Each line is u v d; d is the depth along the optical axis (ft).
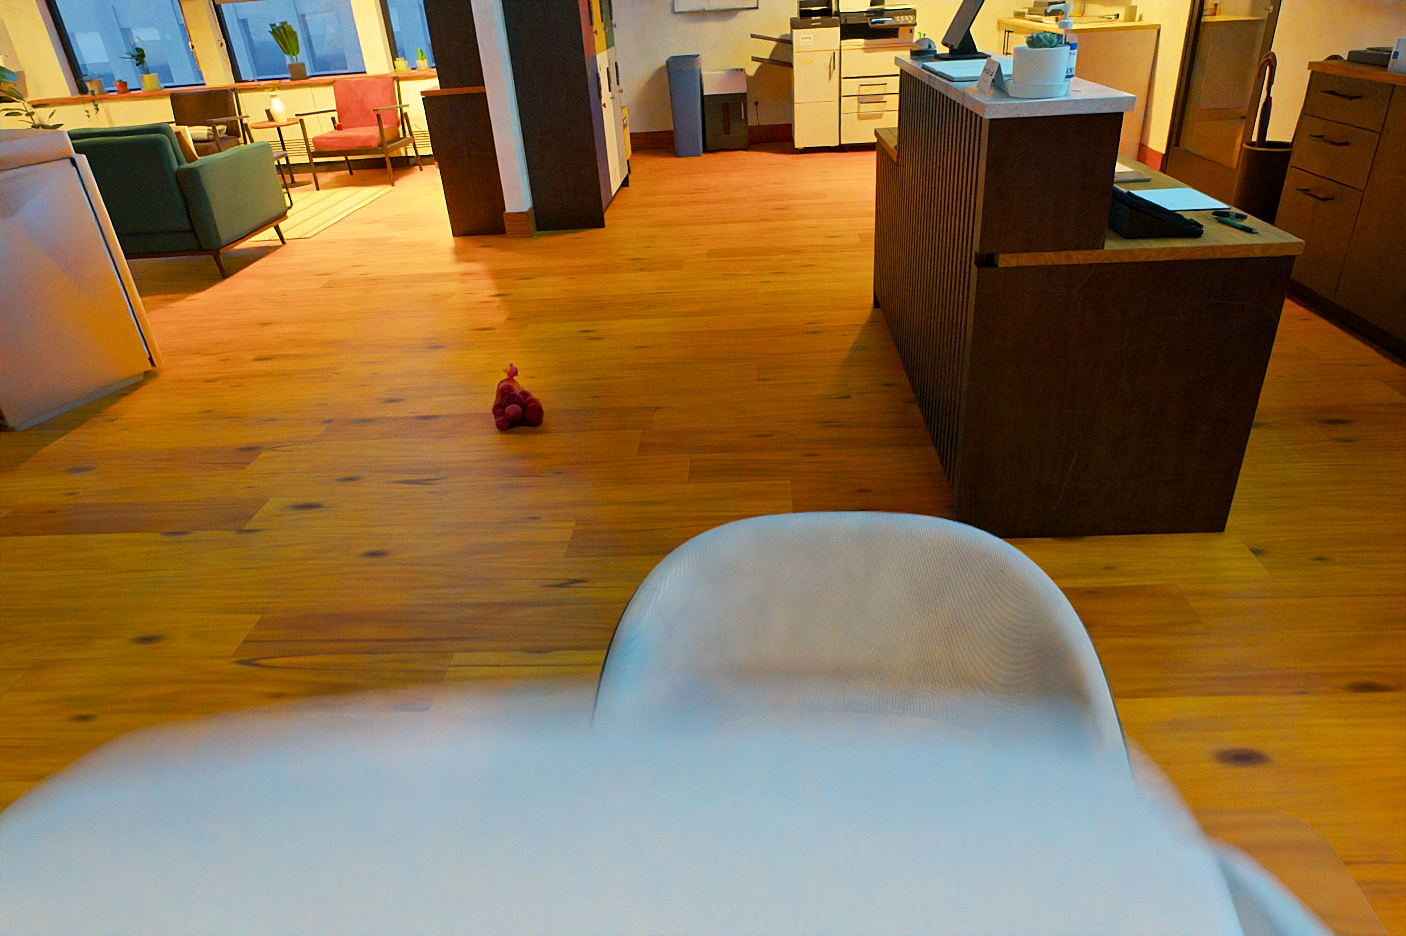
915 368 8.884
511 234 17.051
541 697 5.932
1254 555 6.798
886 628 2.984
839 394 9.871
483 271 15.181
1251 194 13.543
